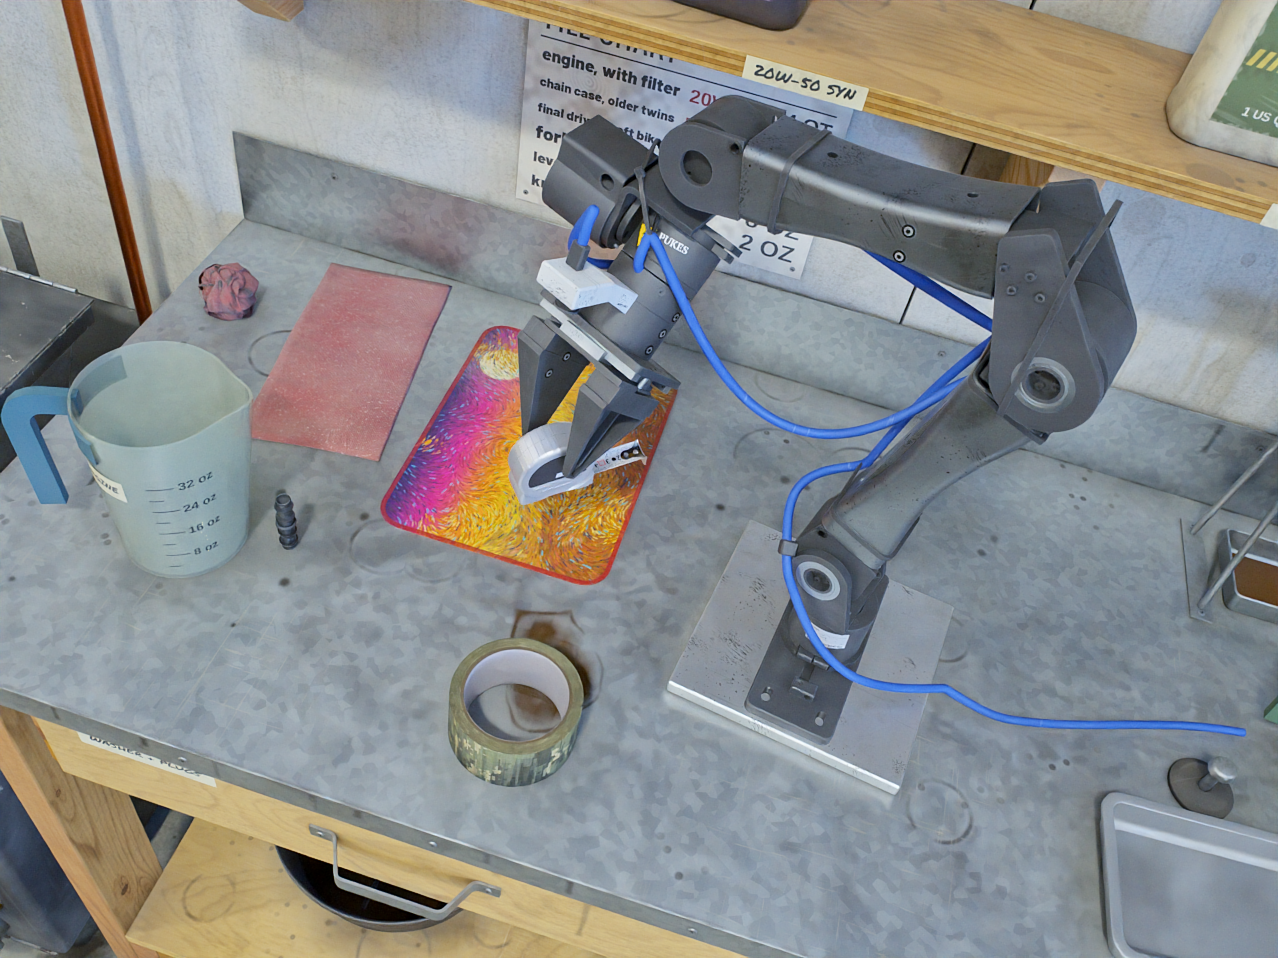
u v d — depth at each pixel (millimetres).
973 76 764
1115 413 1102
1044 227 625
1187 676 994
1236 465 1108
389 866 901
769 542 1007
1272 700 991
